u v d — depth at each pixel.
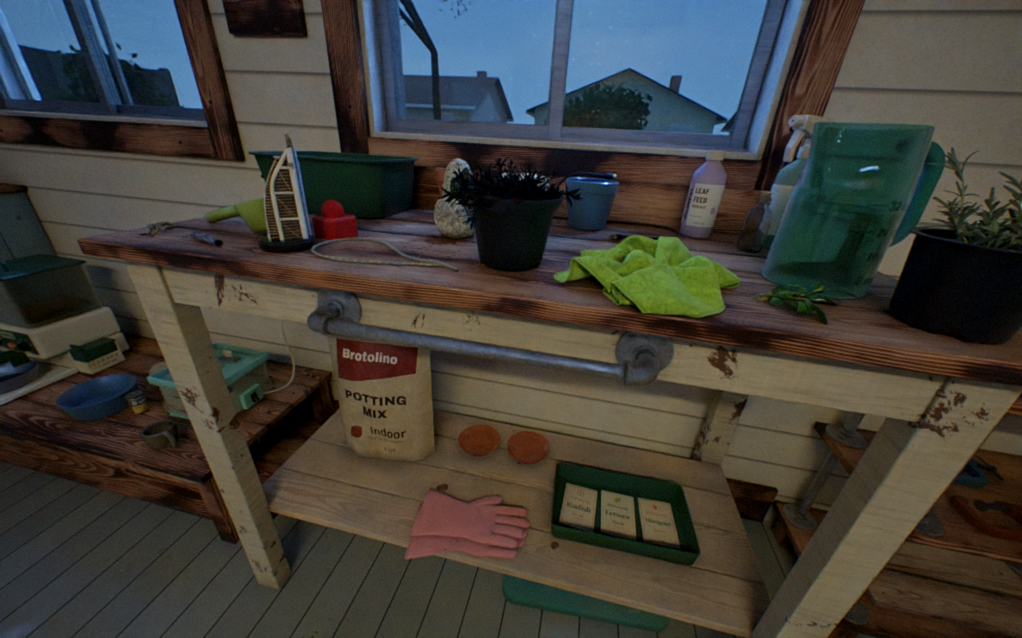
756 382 0.414
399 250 0.535
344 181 0.680
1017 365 0.321
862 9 0.630
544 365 0.391
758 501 1.081
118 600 0.843
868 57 0.653
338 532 1.014
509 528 0.775
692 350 0.415
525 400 1.129
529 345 0.458
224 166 1.019
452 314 0.464
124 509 1.041
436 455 0.964
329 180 0.684
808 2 0.641
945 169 0.694
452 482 0.891
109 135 1.036
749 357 0.404
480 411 1.186
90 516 1.017
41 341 1.070
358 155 0.846
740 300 0.423
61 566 0.900
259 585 0.886
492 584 0.916
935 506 0.724
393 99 0.904
